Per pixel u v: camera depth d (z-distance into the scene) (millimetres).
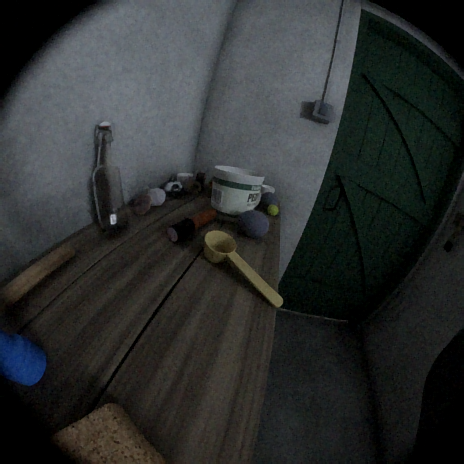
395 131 423
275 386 635
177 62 258
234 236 343
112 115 202
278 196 683
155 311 159
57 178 145
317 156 557
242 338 156
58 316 89
